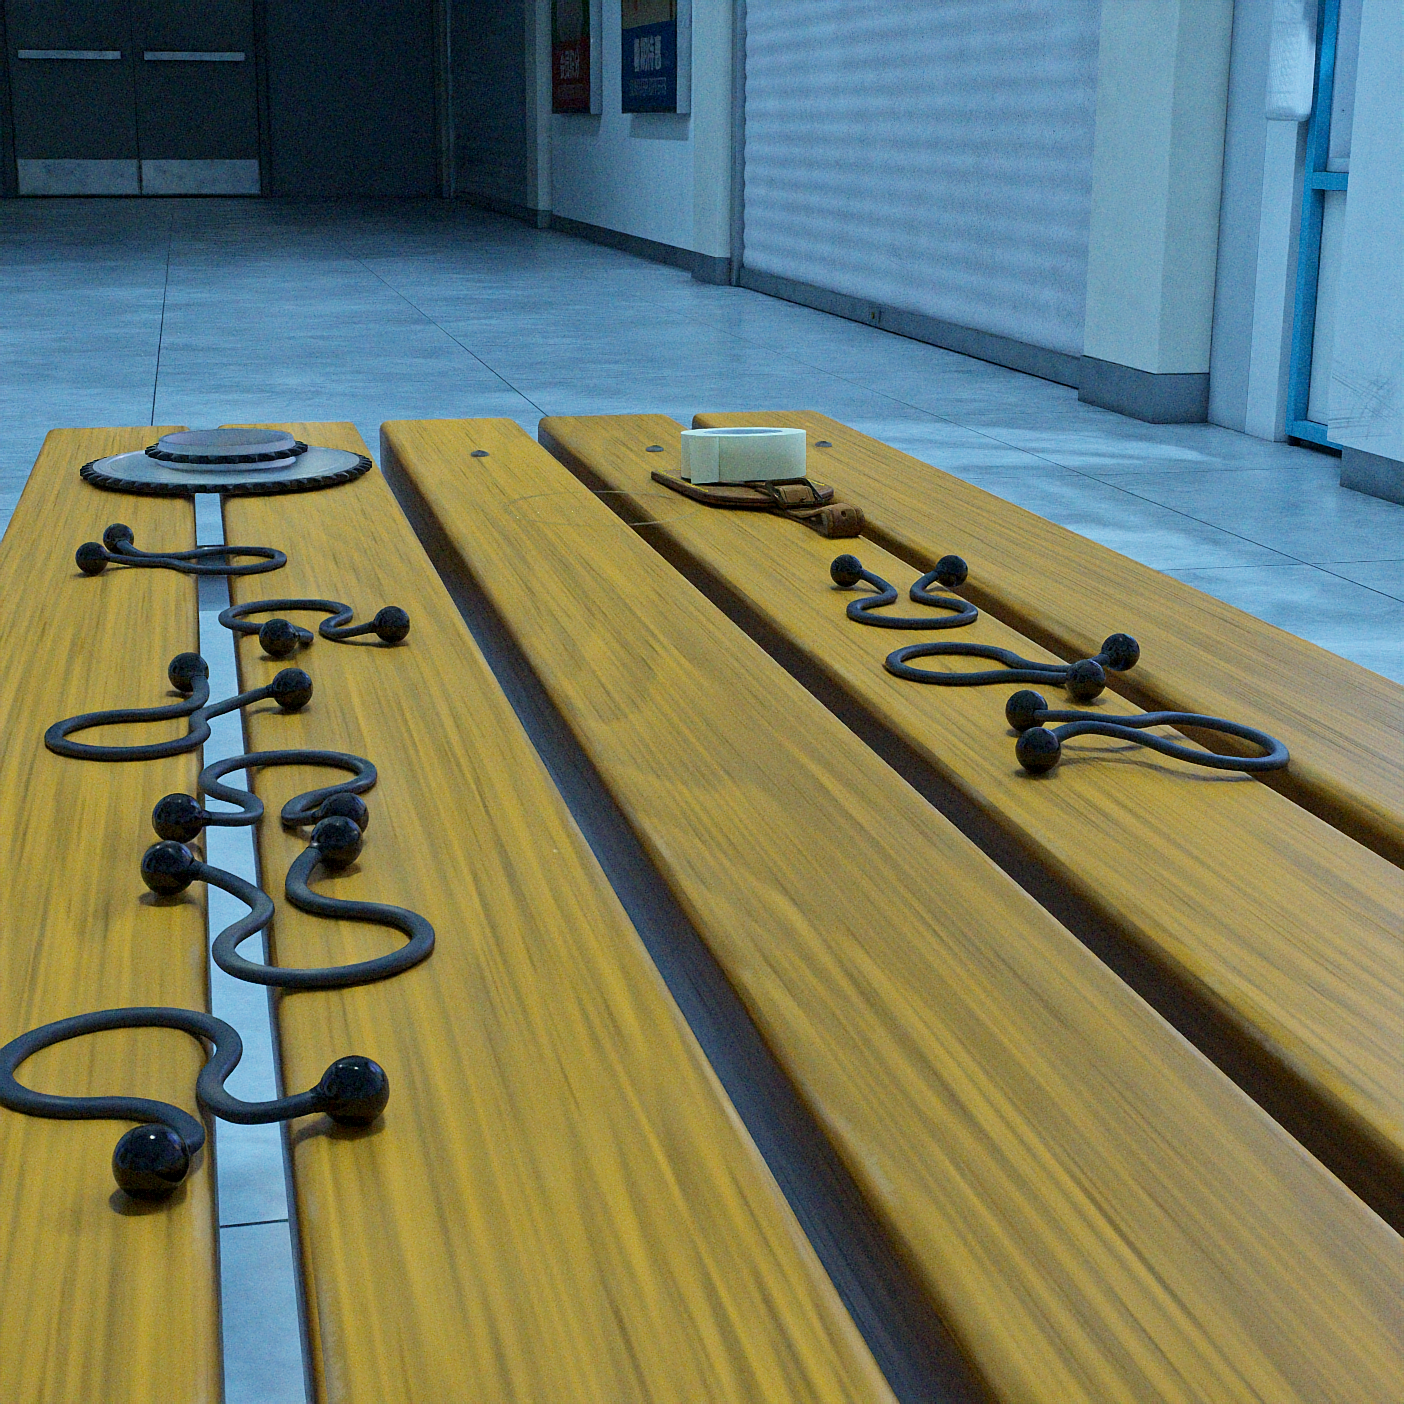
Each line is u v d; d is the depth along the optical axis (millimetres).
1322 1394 278
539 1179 334
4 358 5510
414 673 637
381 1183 332
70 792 523
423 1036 385
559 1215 323
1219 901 454
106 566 785
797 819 506
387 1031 387
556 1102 360
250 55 16304
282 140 16550
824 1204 360
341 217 13354
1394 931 438
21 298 7316
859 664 650
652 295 7597
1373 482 3589
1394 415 3478
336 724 583
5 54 15907
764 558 807
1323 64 3960
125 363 5415
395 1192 329
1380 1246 315
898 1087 366
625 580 767
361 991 405
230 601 828
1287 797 556
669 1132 349
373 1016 394
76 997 401
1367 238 3530
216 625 2635
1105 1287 304
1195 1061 377
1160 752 545
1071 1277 306
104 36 16043
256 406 4627
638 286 8001
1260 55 4165
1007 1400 280
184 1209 324
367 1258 310
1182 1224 321
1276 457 4006
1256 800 522
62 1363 284
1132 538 3219
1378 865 477
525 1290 302
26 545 823
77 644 669
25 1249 312
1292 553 3114
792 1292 302
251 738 576
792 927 438
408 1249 313
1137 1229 320
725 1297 301
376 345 5878
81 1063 373
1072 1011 398
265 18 16298
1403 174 3415
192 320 6565
